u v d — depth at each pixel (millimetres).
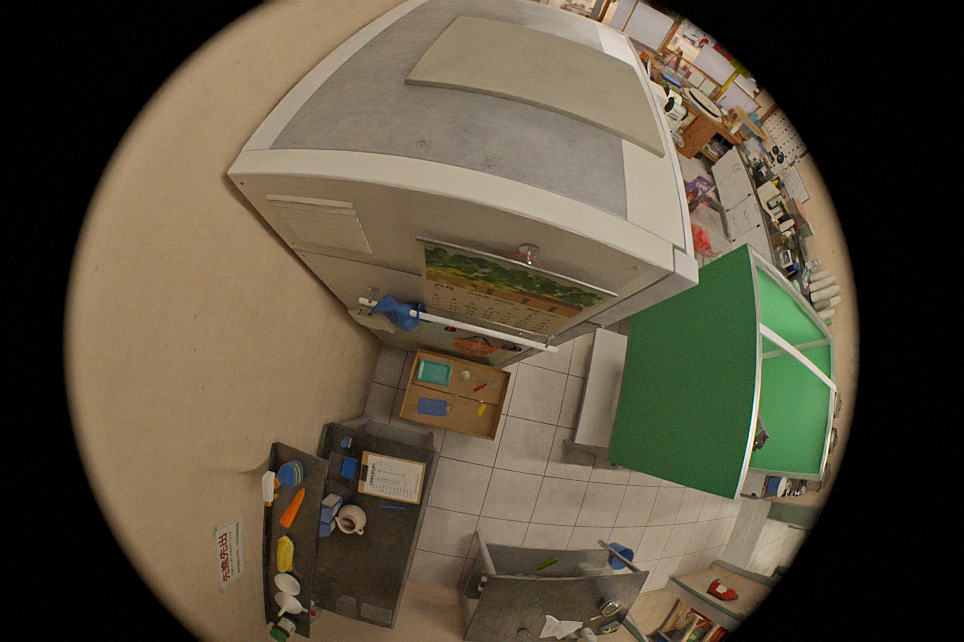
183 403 435
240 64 254
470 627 1328
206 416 518
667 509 2268
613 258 416
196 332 455
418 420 1720
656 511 2259
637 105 441
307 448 1205
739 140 2208
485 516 2176
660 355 1353
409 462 1448
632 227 393
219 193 403
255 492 766
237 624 490
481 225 435
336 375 1432
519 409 2329
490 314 813
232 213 465
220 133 326
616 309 594
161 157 221
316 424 1277
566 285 521
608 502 2252
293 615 762
